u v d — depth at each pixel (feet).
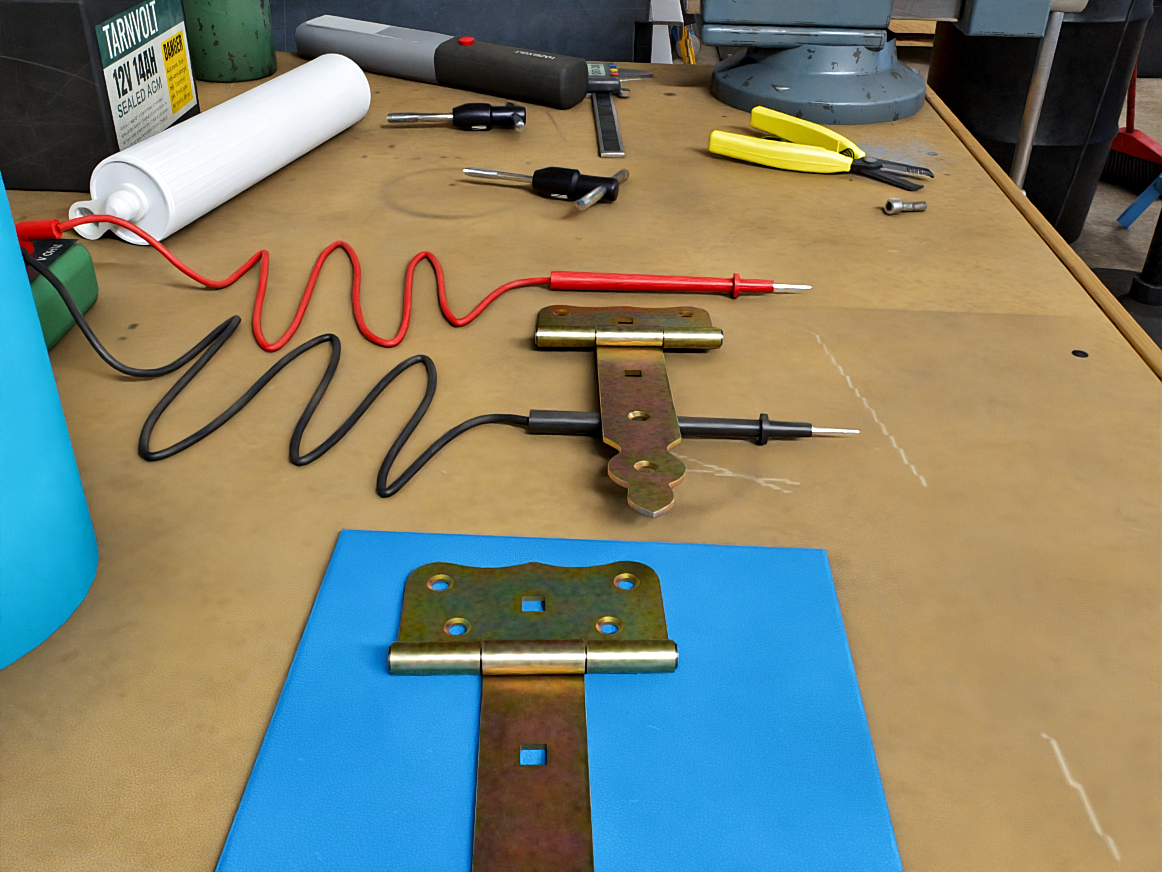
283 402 1.522
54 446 1.093
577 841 0.901
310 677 1.064
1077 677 1.099
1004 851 0.922
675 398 1.554
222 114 2.121
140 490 1.337
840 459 1.429
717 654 1.104
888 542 1.281
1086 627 1.163
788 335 1.730
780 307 1.816
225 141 2.070
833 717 1.035
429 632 1.109
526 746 0.990
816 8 2.683
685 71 3.134
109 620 1.140
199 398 1.526
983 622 1.166
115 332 1.690
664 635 1.113
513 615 1.133
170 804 0.945
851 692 1.063
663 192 2.275
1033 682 1.092
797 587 1.195
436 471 1.386
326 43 3.059
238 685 1.065
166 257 1.745
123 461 1.390
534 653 1.053
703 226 2.118
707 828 0.925
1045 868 0.909
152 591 1.180
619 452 1.339
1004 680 1.093
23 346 1.027
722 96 2.862
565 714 1.019
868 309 1.817
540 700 1.033
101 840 0.913
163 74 2.369
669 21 3.483
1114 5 8.689
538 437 1.459
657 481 1.276
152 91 2.317
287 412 1.500
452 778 0.964
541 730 1.002
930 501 1.353
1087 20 8.697
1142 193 10.248
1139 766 1.004
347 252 1.959
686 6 2.754
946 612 1.178
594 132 2.620
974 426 1.507
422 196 2.225
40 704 1.039
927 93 2.987
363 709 1.031
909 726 1.039
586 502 1.336
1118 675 1.103
